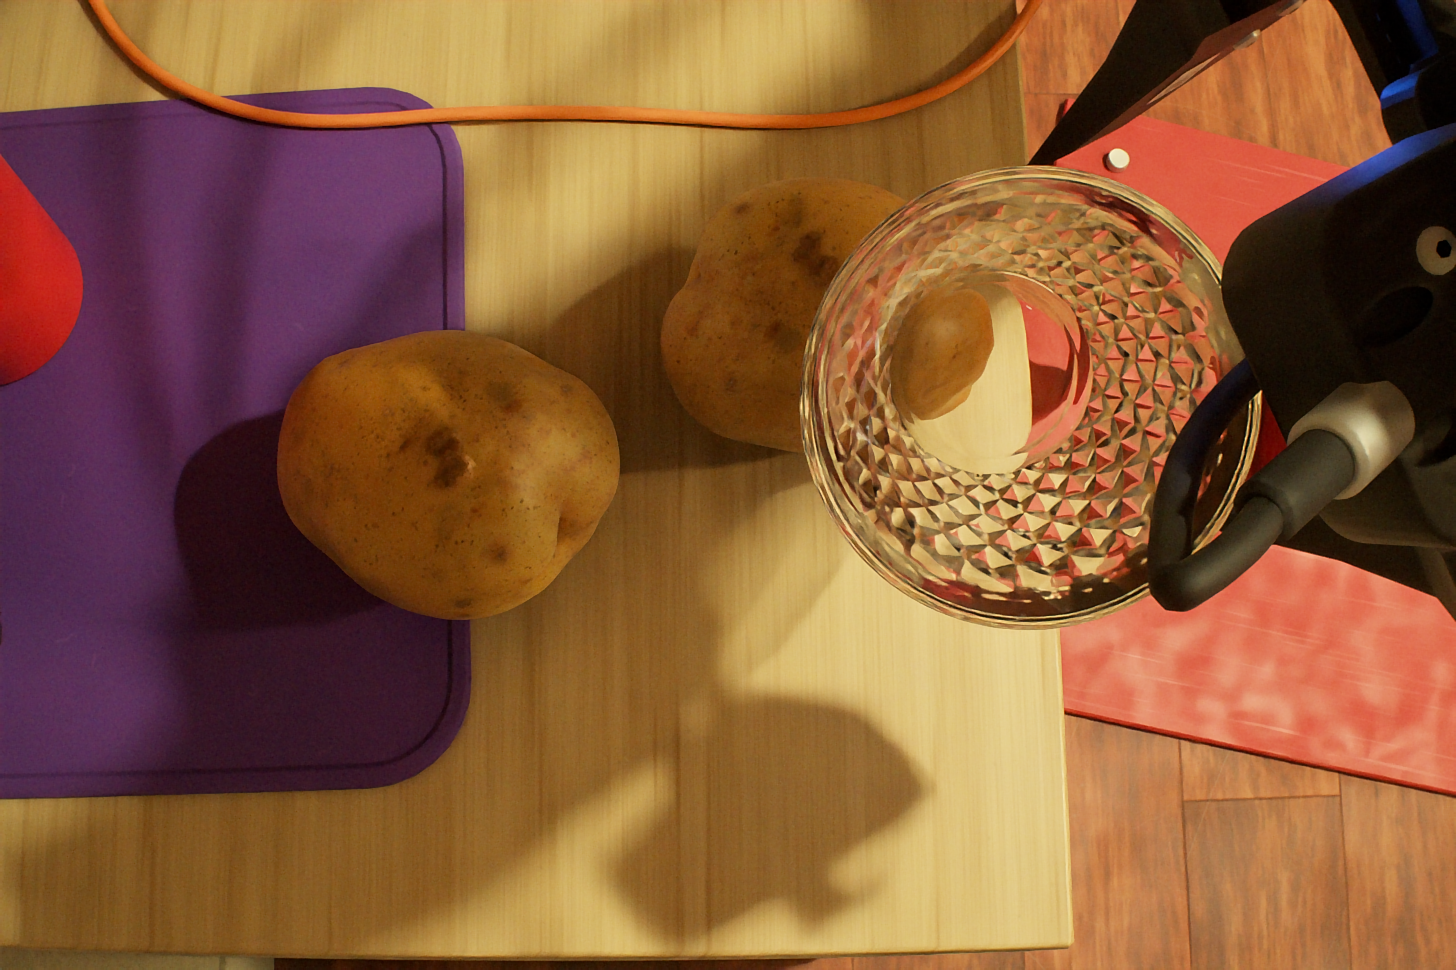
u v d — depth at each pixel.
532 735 0.476
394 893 0.463
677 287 0.511
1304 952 1.296
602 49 0.530
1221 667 1.339
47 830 0.463
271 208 0.511
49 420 0.492
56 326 0.486
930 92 0.525
